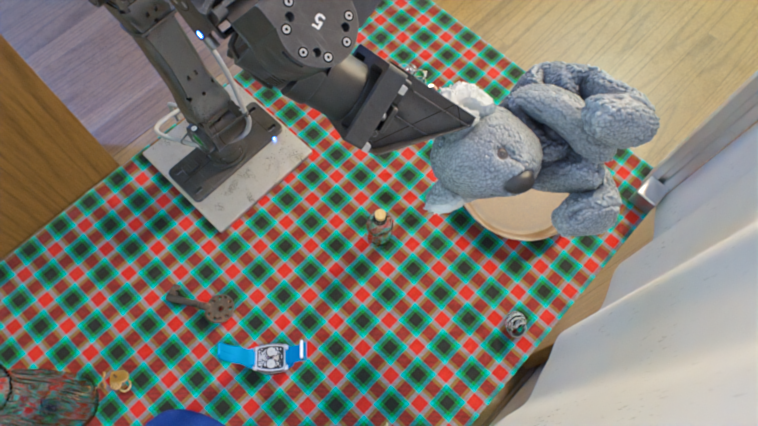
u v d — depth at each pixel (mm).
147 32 653
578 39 1990
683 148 815
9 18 1984
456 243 894
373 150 499
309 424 793
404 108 496
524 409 745
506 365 827
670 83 1930
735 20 2034
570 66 583
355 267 877
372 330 842
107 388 806
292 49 375
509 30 1999
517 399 1414
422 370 823
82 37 1959
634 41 1991
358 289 864
